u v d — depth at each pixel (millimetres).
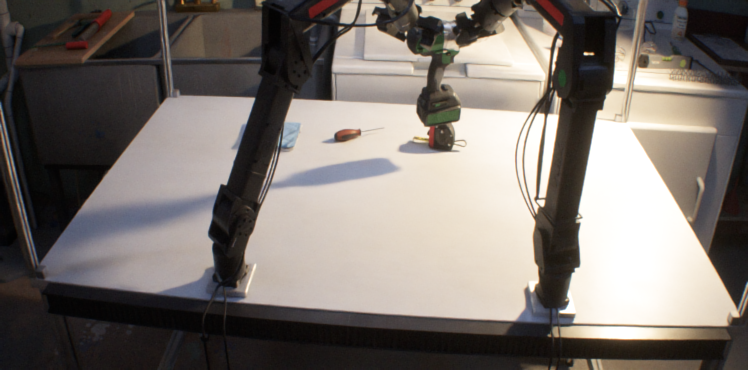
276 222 1304
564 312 1066
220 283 1091
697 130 1840
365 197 1391
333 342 1078
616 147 1623
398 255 1218
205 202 1363
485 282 1152
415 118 1736
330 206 1359
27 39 2642
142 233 1259
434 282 1151
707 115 1850
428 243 1252
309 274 1165
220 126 1678
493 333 1044
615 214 1349
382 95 1876
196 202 1362
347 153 1560
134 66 2054
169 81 1817
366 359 2185
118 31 2505
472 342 1058
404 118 1735
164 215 1317
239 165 1070
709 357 1036
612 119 1774
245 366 2141
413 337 1060
